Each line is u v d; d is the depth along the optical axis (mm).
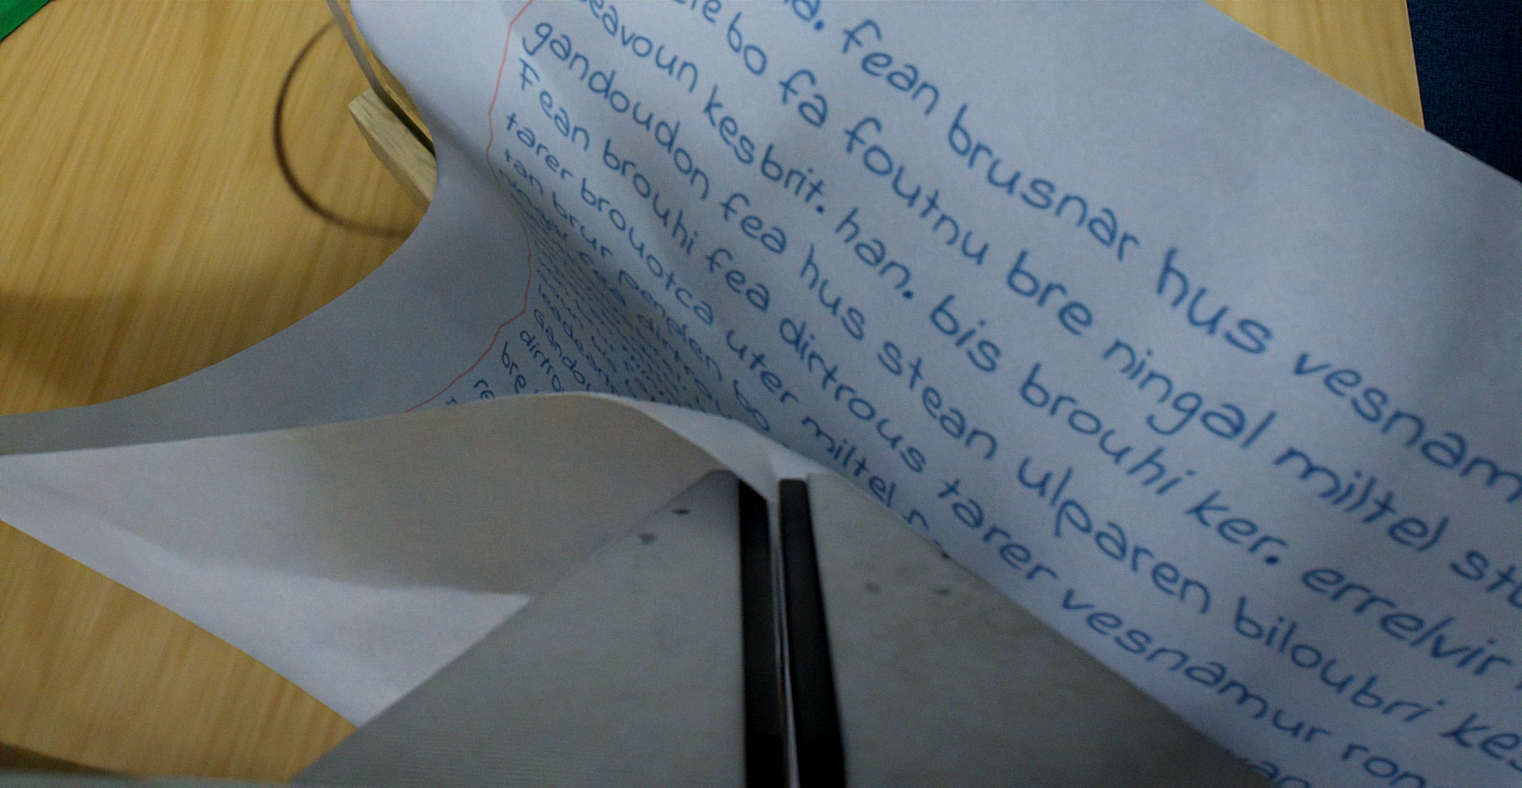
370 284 259
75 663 237
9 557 250
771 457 108
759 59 132
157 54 310
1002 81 117
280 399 253
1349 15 254
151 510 151
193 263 277
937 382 126
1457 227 101
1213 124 108
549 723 71
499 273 235
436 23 165
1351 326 106
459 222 242
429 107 184
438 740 69
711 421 108
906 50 122
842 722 71
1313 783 125
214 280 273
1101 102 112
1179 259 111
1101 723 69
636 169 147
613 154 149
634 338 176
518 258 223
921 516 132
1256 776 65
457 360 245
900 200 124
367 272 267
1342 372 108
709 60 136
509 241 223
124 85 307
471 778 66
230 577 159
